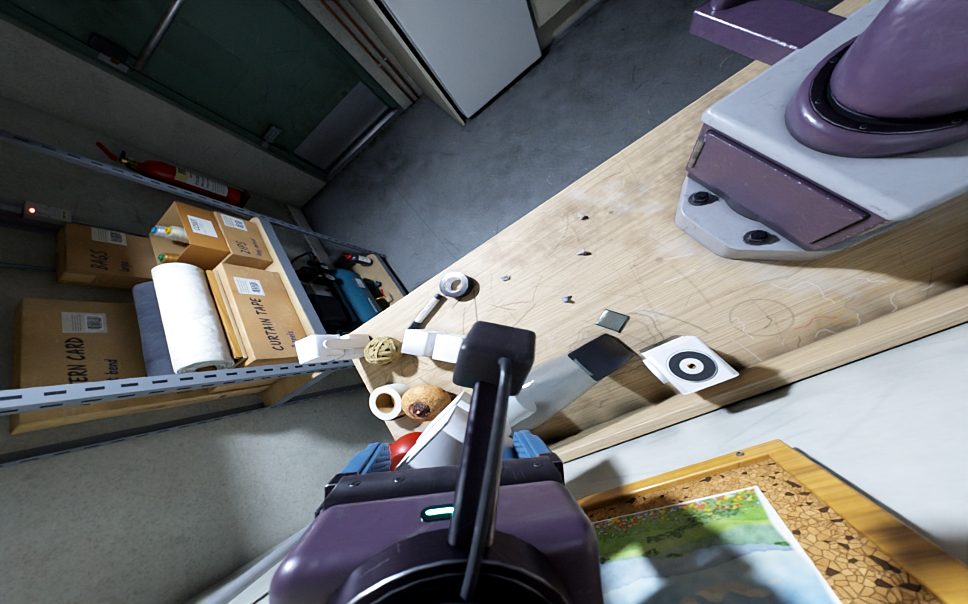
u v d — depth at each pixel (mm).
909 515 124
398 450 456
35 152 1119
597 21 1451
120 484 679
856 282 335
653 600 130
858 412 205
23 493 584
